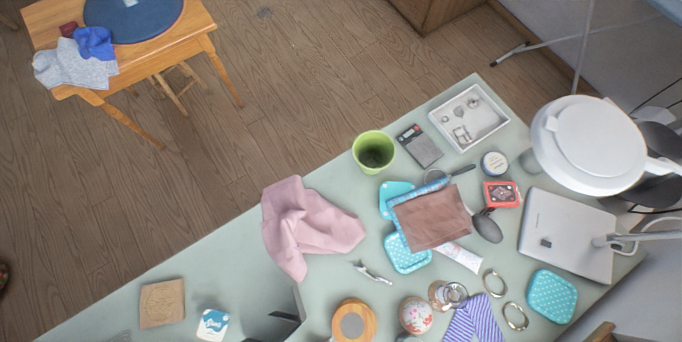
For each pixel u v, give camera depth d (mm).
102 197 1796
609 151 479
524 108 2052
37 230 1724
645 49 1702
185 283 808
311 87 2085
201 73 2111
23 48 2162
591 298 810
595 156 476
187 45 1416
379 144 892
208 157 1894
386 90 2086
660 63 1678
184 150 1908
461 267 833
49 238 1710
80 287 1624
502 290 814
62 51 1218
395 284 815
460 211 865
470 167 918
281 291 805
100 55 1260
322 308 792
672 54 1616
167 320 761
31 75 2084
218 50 2182
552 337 777
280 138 1947
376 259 837
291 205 862
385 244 830
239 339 765
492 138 971
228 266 825
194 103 2027
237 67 2133
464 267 833
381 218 876
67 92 1242
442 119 984
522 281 823
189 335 766
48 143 1911
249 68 2132
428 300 803
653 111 1081
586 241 841
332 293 805
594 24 1849
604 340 696
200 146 1919
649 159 485
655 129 839
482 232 827
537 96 2087
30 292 1612
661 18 1578
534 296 790
